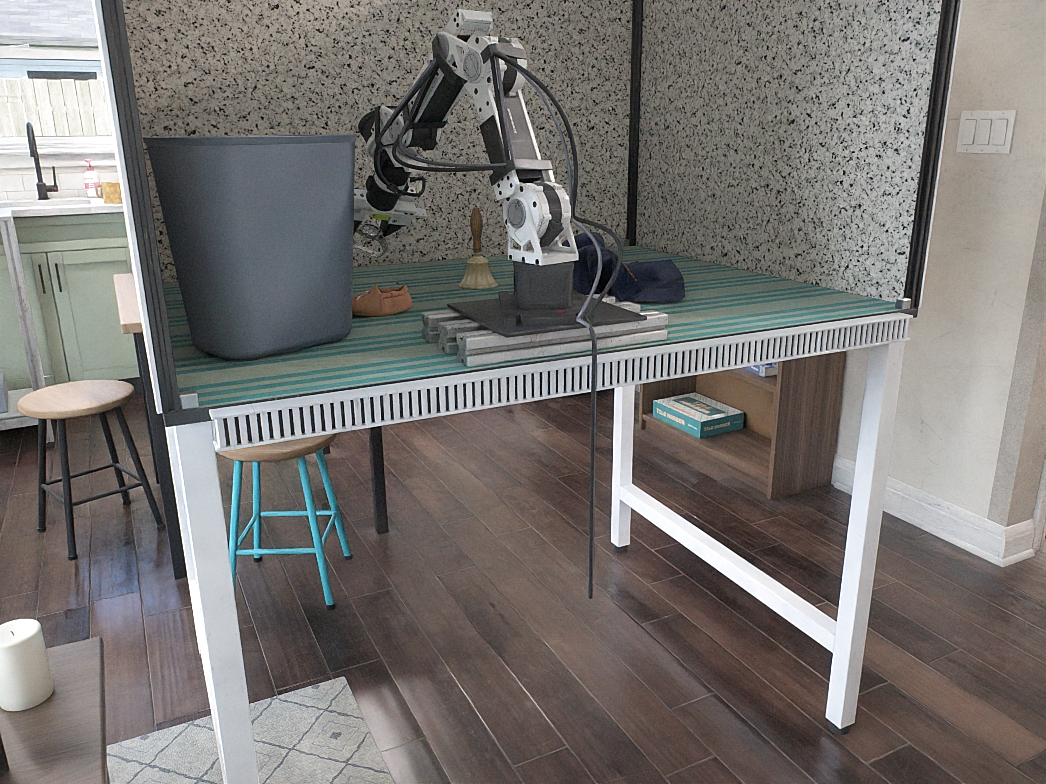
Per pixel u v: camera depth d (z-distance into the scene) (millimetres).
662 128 2080
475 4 1919
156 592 2305
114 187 3744
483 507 2801
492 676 1939
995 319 2328
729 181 1880
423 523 2692
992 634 2079
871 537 1604
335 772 1647
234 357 1158
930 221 1426
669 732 1754
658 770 1651
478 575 2376
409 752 1705
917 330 2562
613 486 2457
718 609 2198
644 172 2178
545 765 1667
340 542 2573
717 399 3452
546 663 1984
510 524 2679
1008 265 2272
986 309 2348
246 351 1155
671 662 1983
